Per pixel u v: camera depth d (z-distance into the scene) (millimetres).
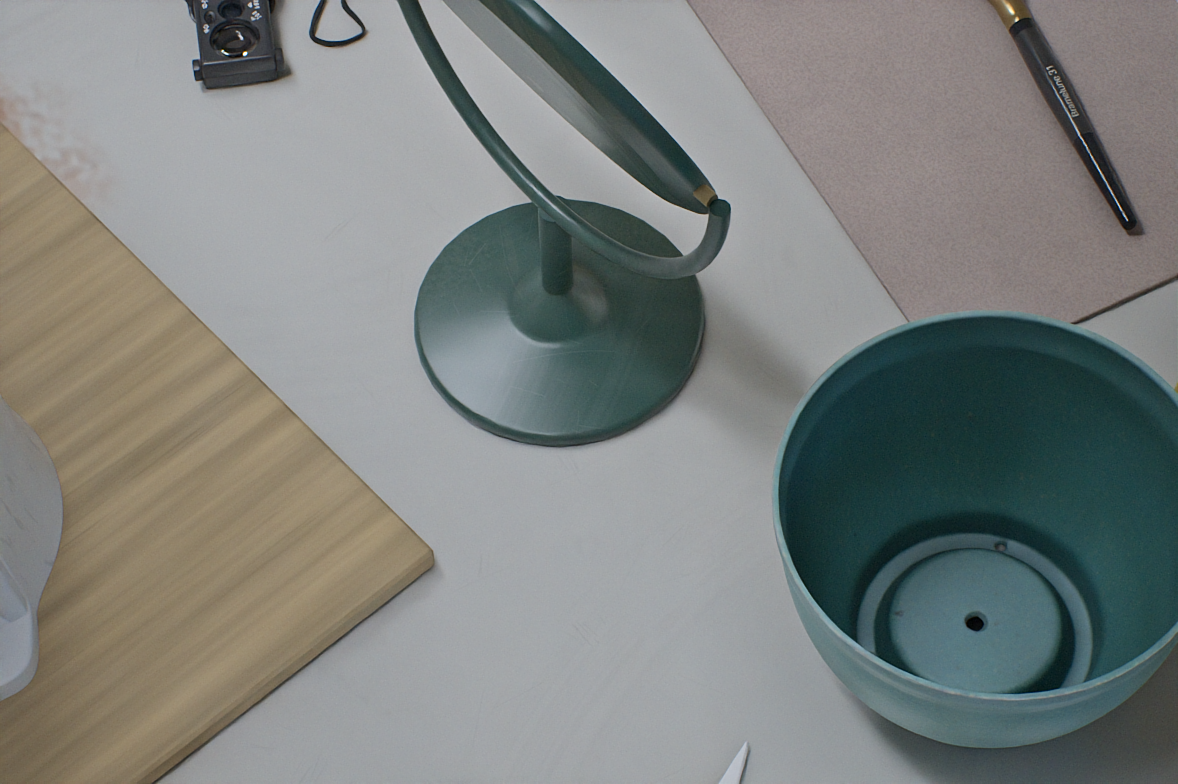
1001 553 1213
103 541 1225
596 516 1243
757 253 1311
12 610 1188
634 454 1258
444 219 1323
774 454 1257
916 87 1355
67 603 1210
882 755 1184
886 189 1325
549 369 1266
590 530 1239
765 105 1351
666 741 1188
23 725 1182
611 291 1284
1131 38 1368
